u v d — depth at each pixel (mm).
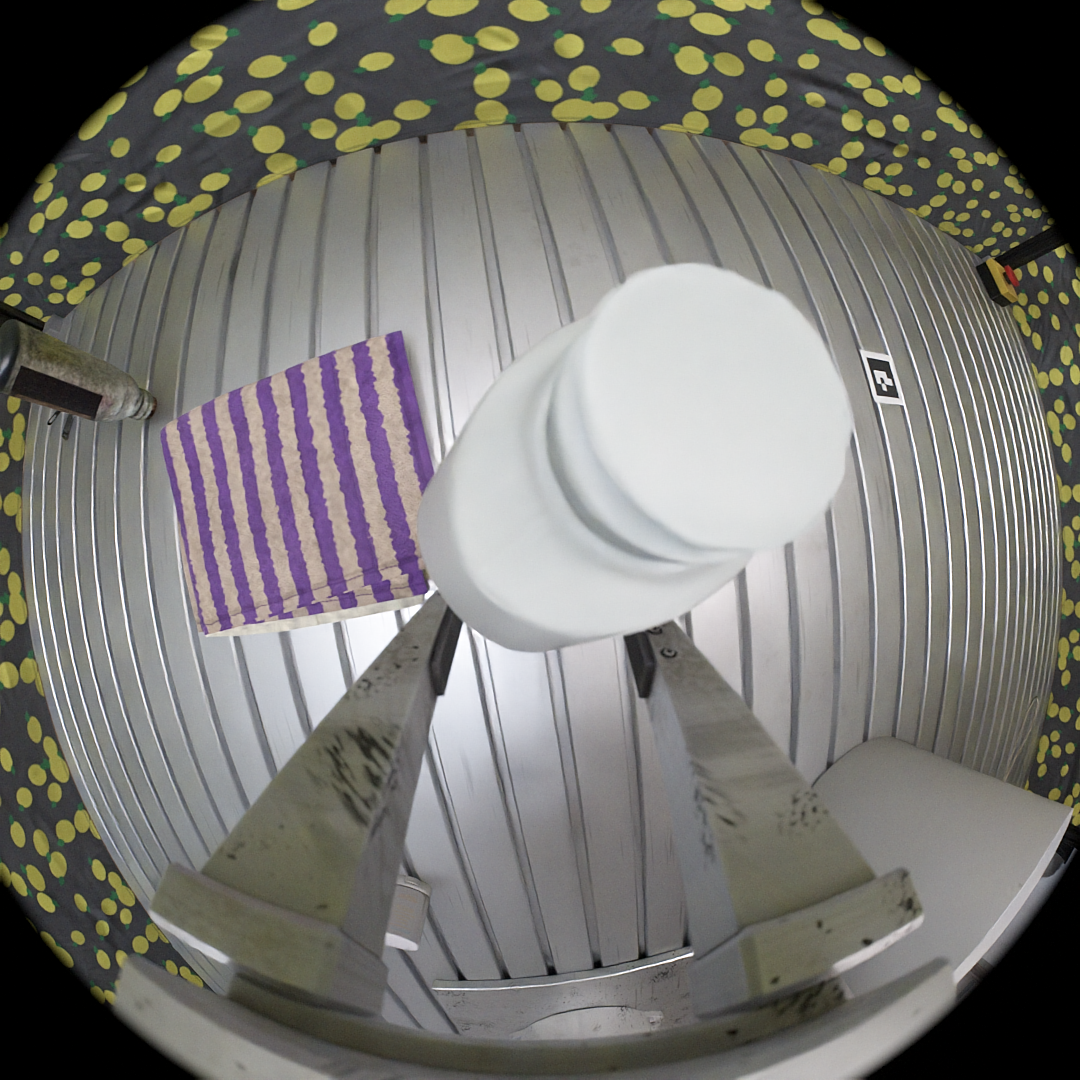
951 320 299
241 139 190
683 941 308
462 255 279
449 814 296
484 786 285
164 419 271
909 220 297
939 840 139
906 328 295
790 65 134
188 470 246
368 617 280
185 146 156
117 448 270
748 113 231
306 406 253
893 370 294
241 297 271
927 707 301
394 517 256
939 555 299
